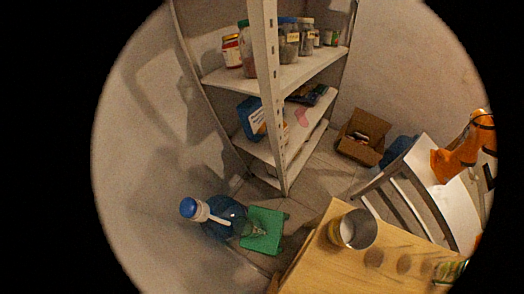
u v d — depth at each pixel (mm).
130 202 244
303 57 437
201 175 609
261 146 648
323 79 1028
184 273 246
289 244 815
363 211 185
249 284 449
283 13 478
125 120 179
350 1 405
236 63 362
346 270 186
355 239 206
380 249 202
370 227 179
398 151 1121
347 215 238
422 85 570
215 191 771
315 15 593
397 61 576
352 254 203
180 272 236
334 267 191
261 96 269
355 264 191
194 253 404
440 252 160
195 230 615
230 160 796
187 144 463
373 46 597
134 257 119
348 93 1009
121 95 136
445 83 426
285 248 799
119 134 171
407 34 389
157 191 373
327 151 1246
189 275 256
